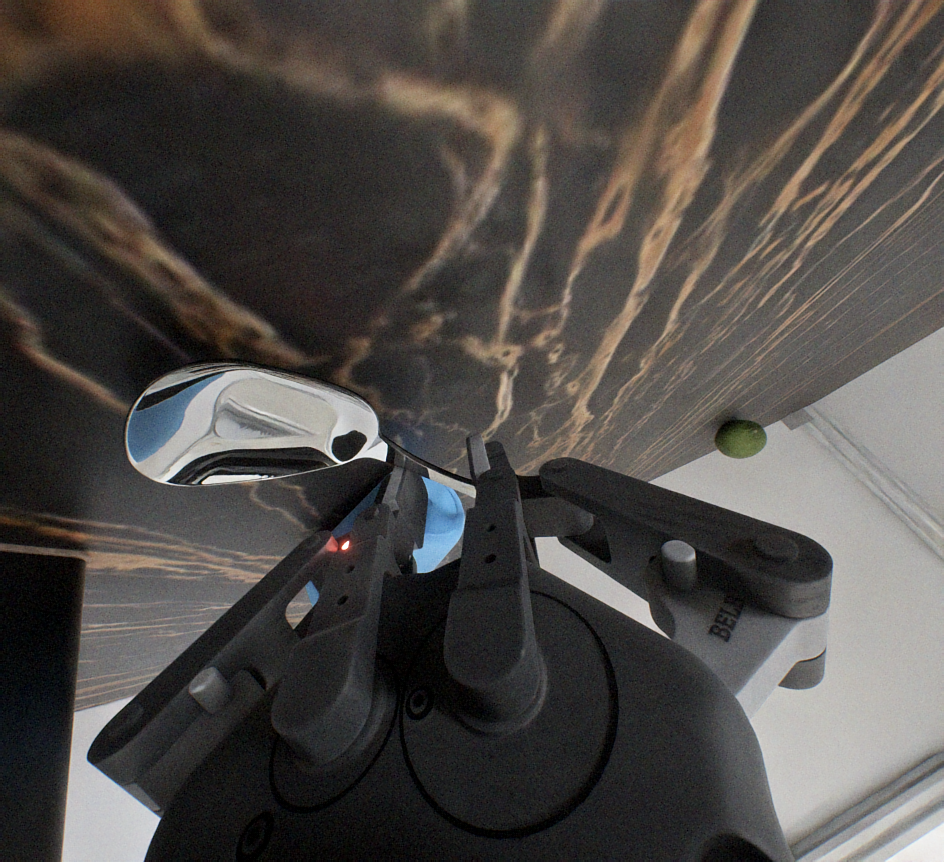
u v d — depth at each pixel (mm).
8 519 102
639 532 68
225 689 69
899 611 703
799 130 99
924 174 148
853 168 124
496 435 200
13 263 56
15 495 95
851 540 767
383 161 64
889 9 79
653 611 63
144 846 393
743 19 69
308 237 70
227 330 80
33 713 100
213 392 90
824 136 105
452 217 79
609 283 123
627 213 99
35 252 56
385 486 134
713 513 62
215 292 72
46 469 92
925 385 685
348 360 103
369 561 76
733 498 828
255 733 54
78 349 70
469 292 100
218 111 51
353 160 62
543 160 76
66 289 61
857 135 111
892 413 748
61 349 69
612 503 74
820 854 542
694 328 186
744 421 515
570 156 78
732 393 371
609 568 84
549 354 148
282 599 86
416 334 106
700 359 234
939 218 196
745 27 70
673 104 78
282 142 57
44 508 104
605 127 76
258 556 209
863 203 148
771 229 136
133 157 51
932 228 204
